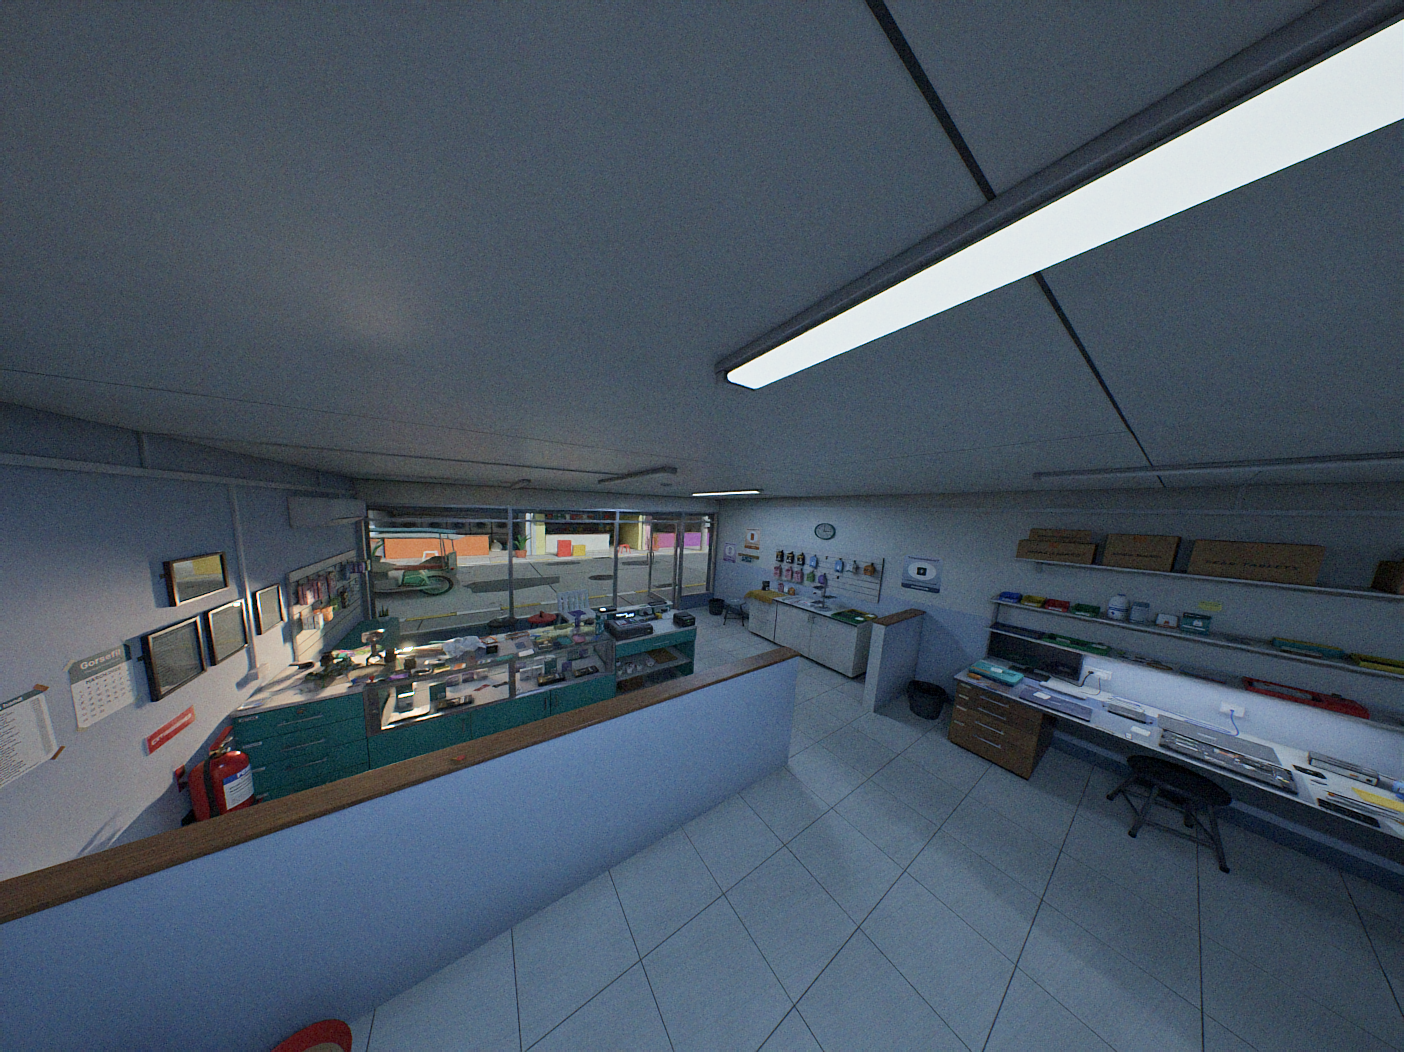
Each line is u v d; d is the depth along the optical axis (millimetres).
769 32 161
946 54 166
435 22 160
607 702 1537
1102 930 1392
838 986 1204
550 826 1375
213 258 323
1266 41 156
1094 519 2303
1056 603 2427
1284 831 1784
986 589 2806
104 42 171
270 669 1849
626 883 1516
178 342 502
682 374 566
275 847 928
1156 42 160
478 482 3422
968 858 1671
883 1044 1075
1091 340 423
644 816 1644
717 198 246
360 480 3303
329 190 249
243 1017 941
